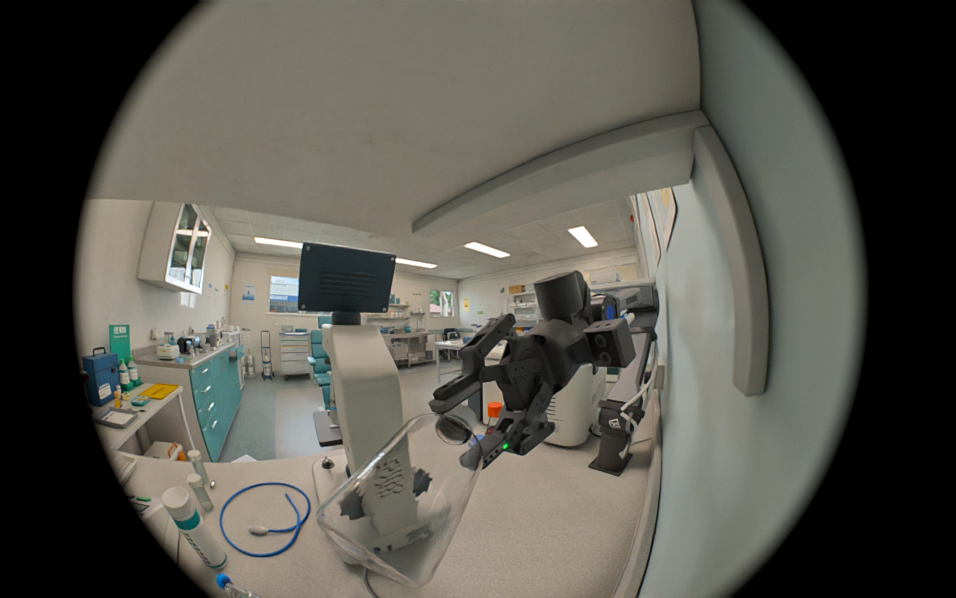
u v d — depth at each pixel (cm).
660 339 58.8
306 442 149.6
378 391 20.6
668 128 6.3
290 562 8.0
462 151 11.6
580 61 5.0
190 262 88.3
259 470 23.7
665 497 13.2
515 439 16.0
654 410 43.2
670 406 27.8
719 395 8.2
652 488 17.8
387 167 12.5
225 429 96.9
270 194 12.0
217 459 67.1
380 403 20.5
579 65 5.2
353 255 30.3
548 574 12.0
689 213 13.7
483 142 10.8
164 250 51.2
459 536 20.8
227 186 8.9
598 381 52.0
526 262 551.4
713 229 9.1
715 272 9.9
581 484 29.8
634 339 42.8
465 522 24.0
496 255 480.6
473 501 29.4
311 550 11.8
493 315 651.4
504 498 29.7
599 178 13.4
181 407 44.1
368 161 11.5
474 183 15.2
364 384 19.8
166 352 50.4
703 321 13.5
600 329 18.1
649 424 44.1
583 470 34.1
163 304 66.4
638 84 5.2
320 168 11.1
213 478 13.5
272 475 24.2
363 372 20.5
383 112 8.0
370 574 11.3
